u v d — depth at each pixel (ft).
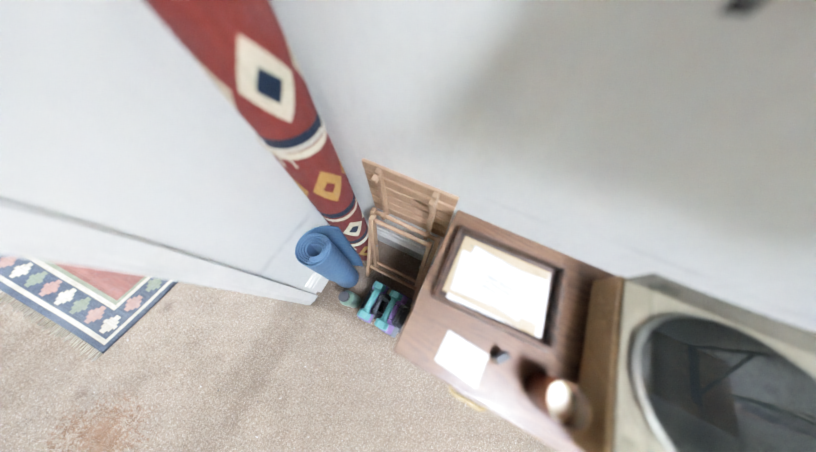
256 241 2.309
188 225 1.678
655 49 0.818
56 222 1.142
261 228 2.296
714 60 0.792
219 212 1.840
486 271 1.792
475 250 1.865
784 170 0.959
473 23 0.972
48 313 3.941
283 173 2.257
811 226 1.090
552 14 0.850
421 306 1.729
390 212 3.058
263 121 1.375
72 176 1.157
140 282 4.133
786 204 1.052
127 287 4.099
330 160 1.914
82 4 1.020
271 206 2.294
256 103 1.270
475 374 1.542
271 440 3.237
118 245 1.356
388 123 1.702
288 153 1.639
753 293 1.532
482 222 2.030
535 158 1.378
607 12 0.794
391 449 3.189
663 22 0.767
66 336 3.814
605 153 1.172
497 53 1.020
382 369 3.575
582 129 1.125
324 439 3.234
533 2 0.847
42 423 3.387
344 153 2.377
